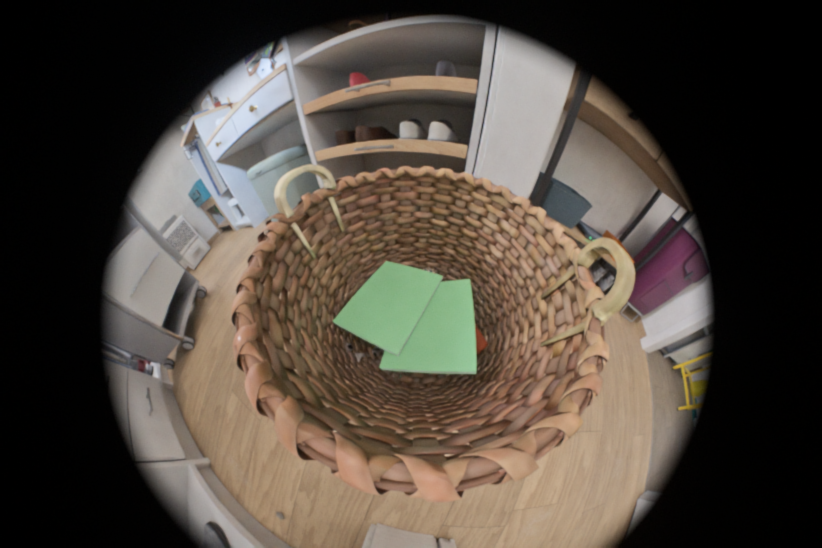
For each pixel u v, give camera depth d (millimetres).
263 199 572
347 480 56
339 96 178
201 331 431
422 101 285
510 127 168
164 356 246
